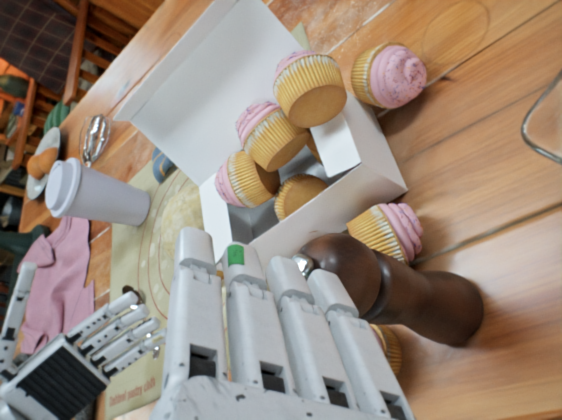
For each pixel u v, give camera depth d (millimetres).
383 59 429
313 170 532
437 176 422
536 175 362
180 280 149
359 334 166
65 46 2733
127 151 915
